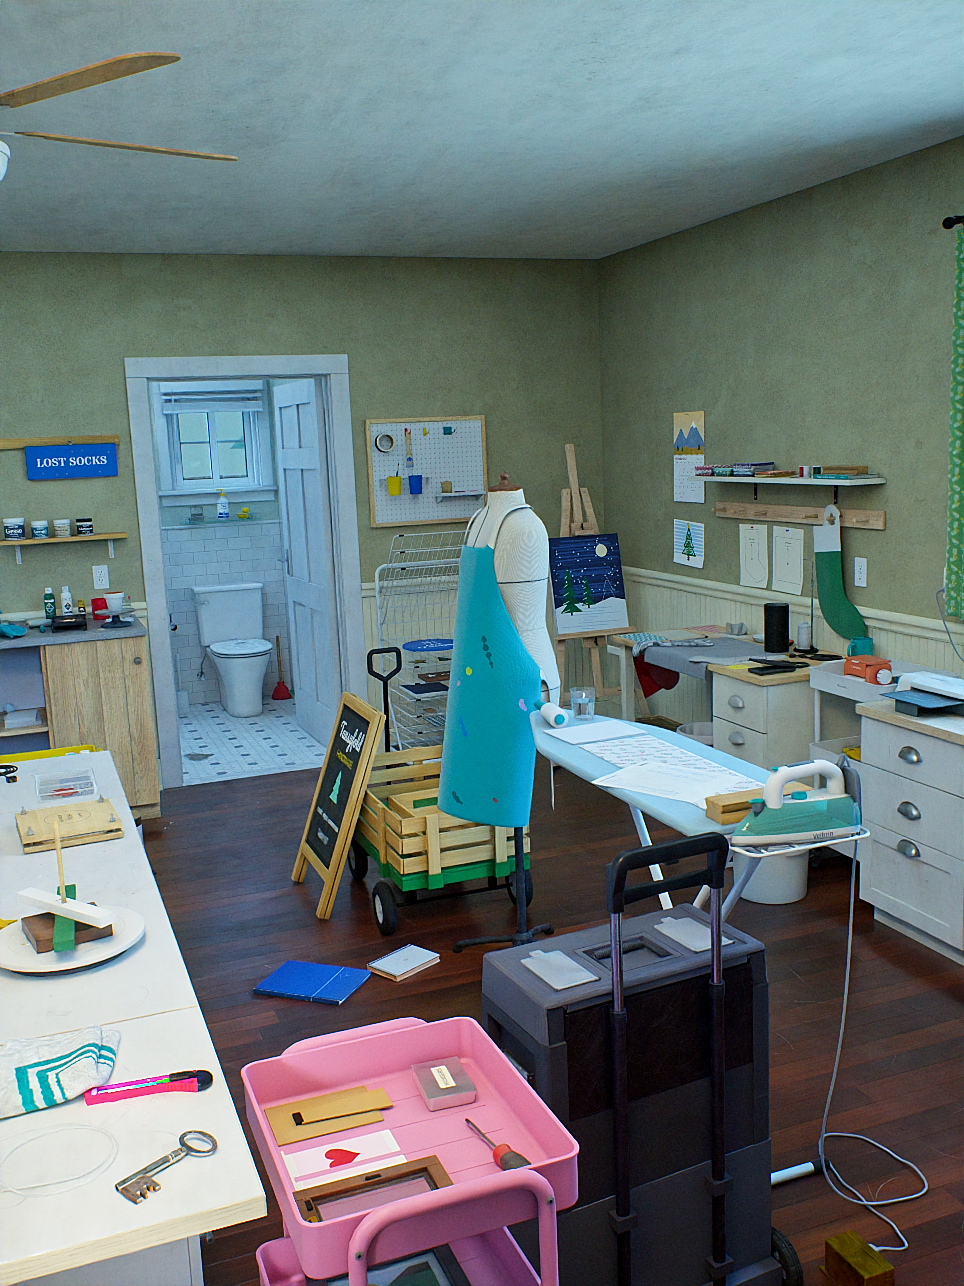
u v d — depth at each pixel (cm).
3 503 560.8
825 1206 260.5
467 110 345.9
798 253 489.5
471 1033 185.0
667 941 225.1
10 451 558.7
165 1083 154.3
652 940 225.8
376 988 374.0
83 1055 155.7
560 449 659.0
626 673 553.0
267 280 589.6
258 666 747.7
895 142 408.4
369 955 398.4
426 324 621.7
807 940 395.4
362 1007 361.8
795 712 452.9
